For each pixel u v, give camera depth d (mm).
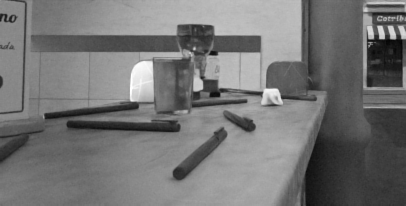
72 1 1168
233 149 353
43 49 1159
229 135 422
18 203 216
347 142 1082
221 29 1154
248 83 1142
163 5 1161
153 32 1159
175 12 1159
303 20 1206
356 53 1134
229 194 232
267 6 1152
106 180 259
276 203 227
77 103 1153
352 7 1127
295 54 1145
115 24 1162
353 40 1127
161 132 438
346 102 1109
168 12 1159
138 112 614
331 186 1091
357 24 1140
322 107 768
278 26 1149
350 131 1087
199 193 234
